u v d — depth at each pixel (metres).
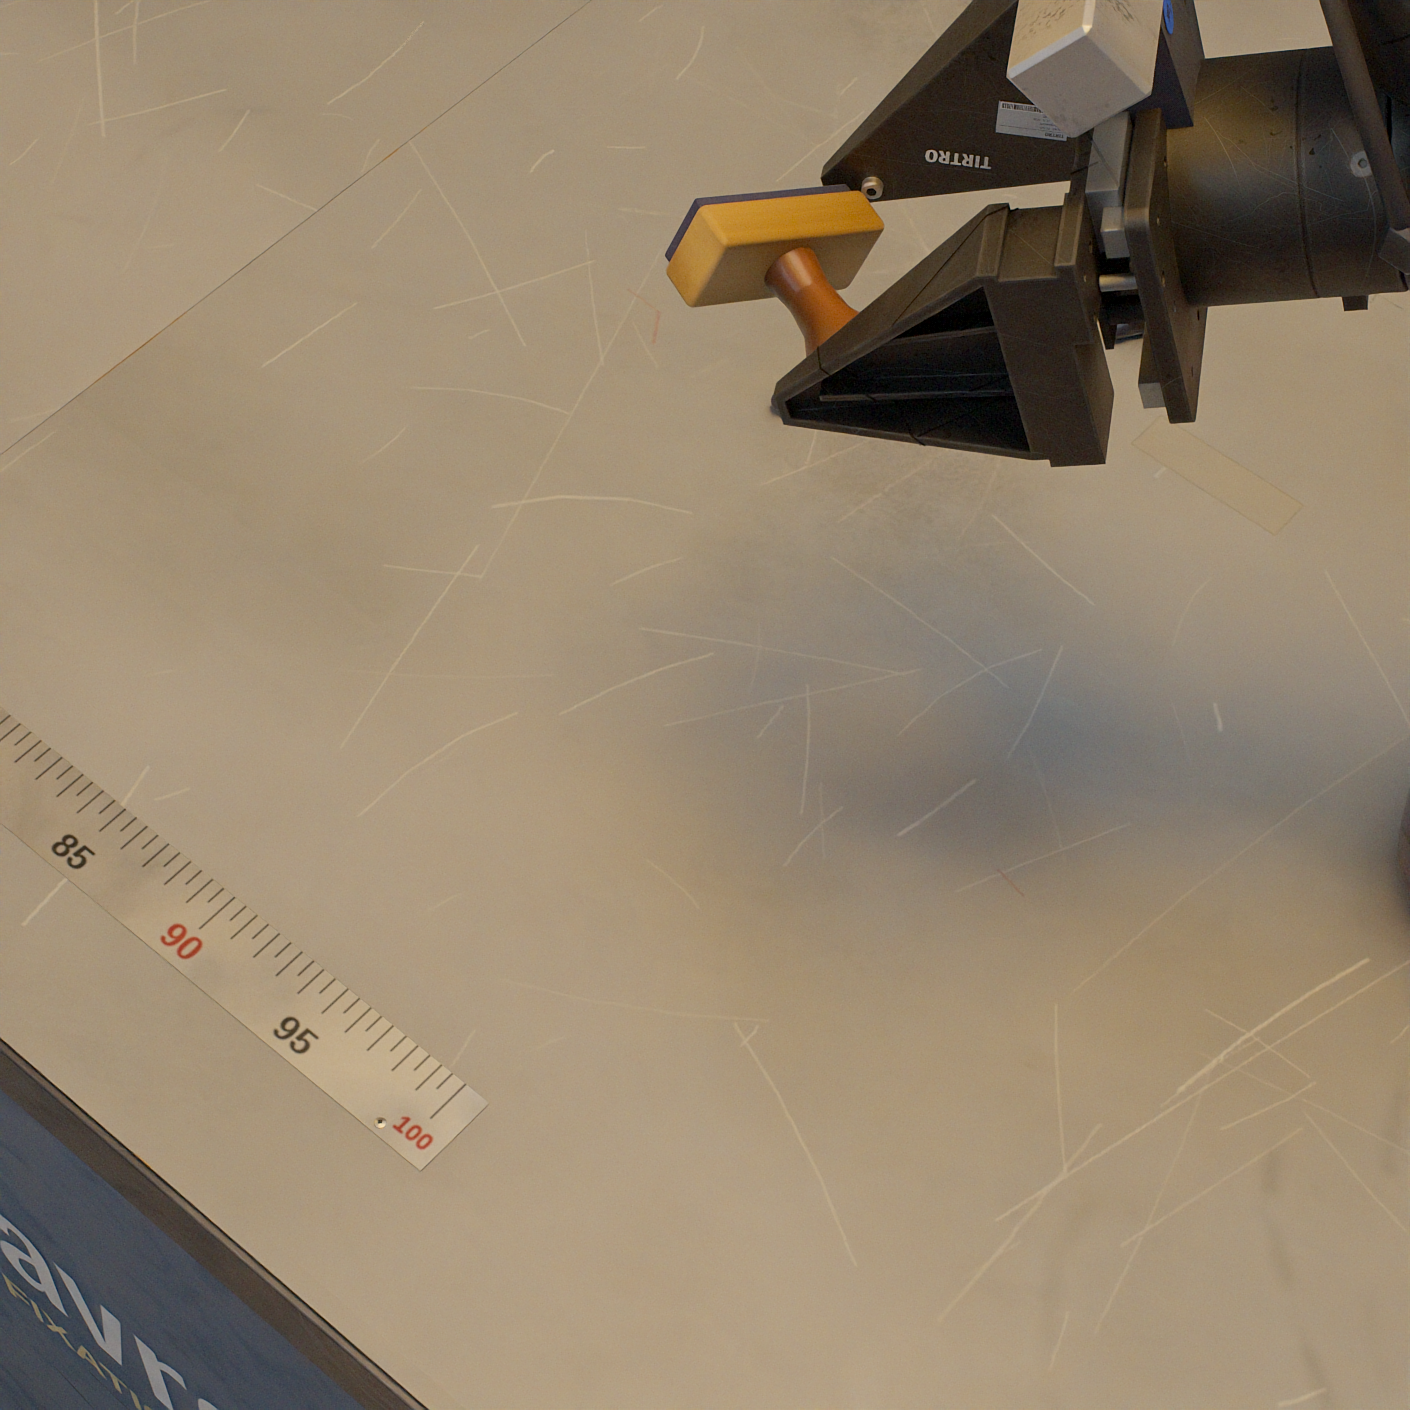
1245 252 0.753
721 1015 0.948
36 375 1.090
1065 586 1.045
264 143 1.157
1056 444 0.770
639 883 0.975
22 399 1.083
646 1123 0.927
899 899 0.973
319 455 1.071
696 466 1.071
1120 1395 0.880
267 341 1.101
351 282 1.118
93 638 1.025
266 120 1.163
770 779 0.998
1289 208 0.744
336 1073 0.934
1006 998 0.953
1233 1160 0.923
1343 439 1.084
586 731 1.007
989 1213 0.912
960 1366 0.884
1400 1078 0.940
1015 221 0.740
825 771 1.000
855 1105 0.931
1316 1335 0.892
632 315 1.111
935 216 1.141
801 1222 0.909
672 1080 0.935
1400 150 0.732
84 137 1.157
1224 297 0.770
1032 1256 0.904
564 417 1.083
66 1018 0.943
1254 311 1.117
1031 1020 0.949
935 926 0.967
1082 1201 0.914
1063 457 0.774
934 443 0.789
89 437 1.074
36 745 1.000
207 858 0.977
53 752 0.998
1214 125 0.748
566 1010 0.948
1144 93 0.700
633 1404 0.876
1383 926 0.970
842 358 0.778
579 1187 0.914
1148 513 1.063
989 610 1.038
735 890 0.974
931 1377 0.882
